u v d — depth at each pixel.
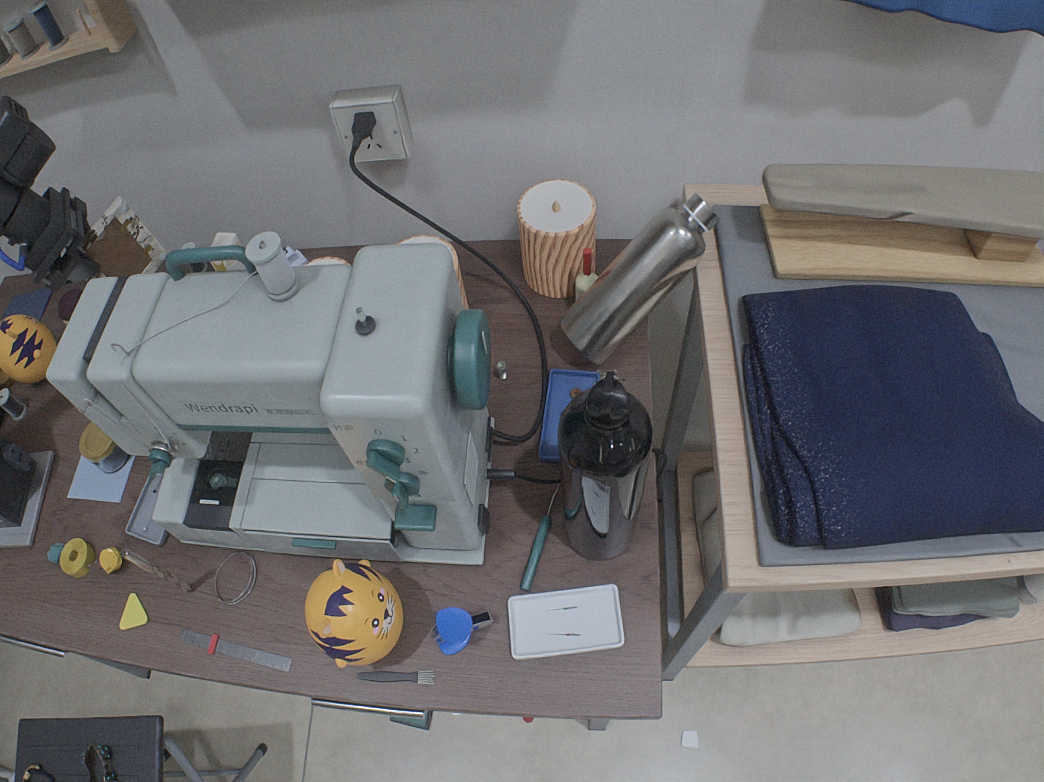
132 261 0.709
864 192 0.636
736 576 0.550
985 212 0.615
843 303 0.629
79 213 0.618
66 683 1.325
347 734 1.264
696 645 0.964
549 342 0.816
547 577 0.665
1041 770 1.074
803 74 0.680
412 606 0.657
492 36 0.674
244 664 0.631
